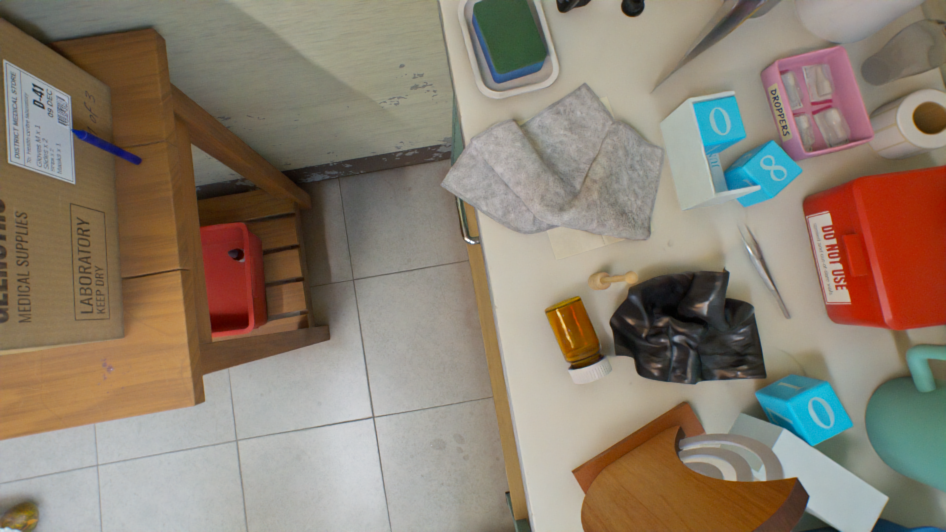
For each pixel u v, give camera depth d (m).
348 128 1.043
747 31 0.571
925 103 0.520
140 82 0.590
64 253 0.482
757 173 0.500
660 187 0.550
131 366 0.551
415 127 1.104
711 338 0.524
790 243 0.542
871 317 0.473
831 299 0.518
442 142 1.235
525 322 0.534
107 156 0.564
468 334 1.323
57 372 0.550
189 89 0.775
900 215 0.466
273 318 1.331
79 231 0.505
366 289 1.339
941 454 0.439
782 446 0.452
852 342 0.529
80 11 0.569
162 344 0.553
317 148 1.128
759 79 0.564
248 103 0.854
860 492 0.447
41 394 0.548
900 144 0.524
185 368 0.550
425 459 1.286
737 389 0.524
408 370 1.313
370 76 0.835
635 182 0.539
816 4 0.547
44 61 0.491
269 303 1.178
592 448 0.518
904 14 0.572
